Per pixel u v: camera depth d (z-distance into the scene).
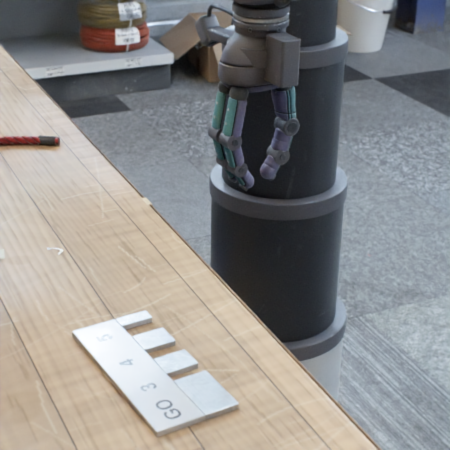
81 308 0.468
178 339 0.445
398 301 2.222
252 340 0.445
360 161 2.991
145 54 3.513
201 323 0.458
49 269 0.503
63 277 0.495
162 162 2.953
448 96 3.586
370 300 2.223
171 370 0.417
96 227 0.548
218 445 0.377
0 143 0.657
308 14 0.825
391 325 2.127
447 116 3.384
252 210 0.885
